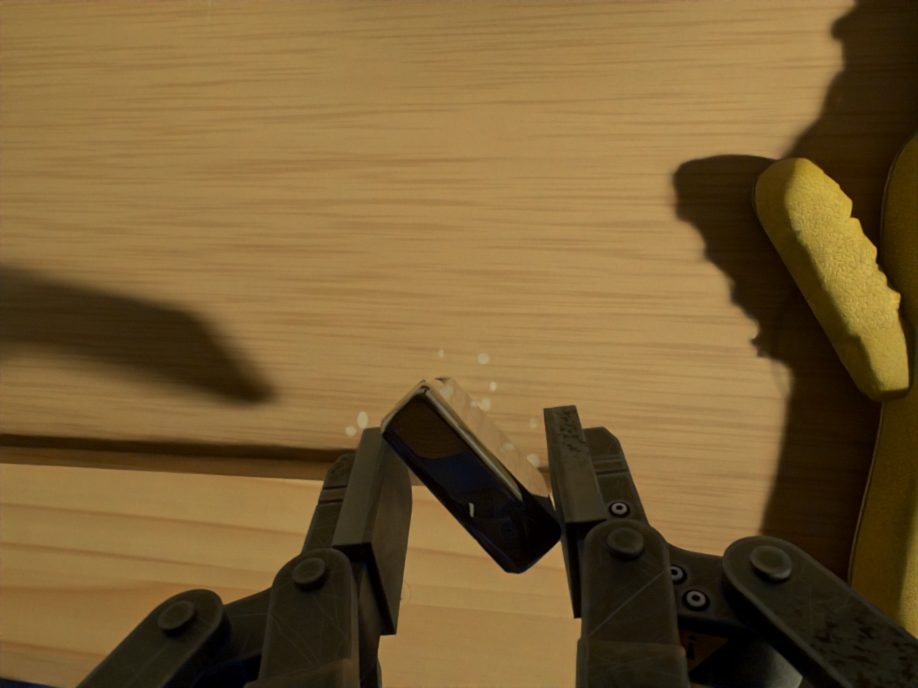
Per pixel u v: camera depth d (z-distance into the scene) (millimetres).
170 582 215
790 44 183
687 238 194
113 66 222
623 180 195
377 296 213
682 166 192
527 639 194
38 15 225
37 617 226
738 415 196
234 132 217
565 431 122
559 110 197
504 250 204
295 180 214
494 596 194
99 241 230
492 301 207
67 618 224
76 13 223
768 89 186
